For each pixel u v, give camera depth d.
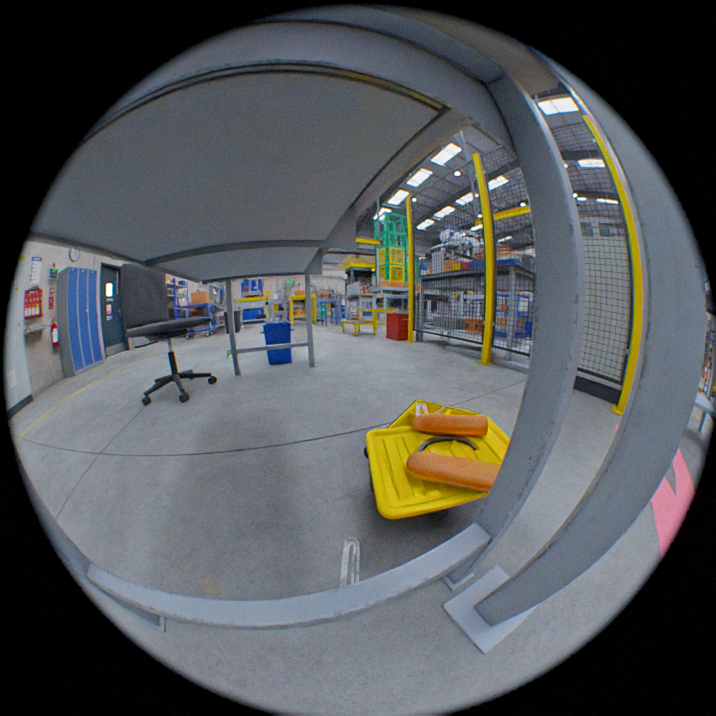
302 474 0.542
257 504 0.417
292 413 0.898
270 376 1.400
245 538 0.316
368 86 0.063
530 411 0.147
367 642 0.132
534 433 0.142
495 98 0.067
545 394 0.132
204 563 0.224
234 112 0.065
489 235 1.347
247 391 1.130
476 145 7.944
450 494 0.298
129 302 0.755
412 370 1.501
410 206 2.238
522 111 0.056
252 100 0.059
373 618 0.178
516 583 0.115
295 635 0.134
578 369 0.885
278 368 1.592
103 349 2.233
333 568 0.280
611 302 0.643
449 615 0.161
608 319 0.686
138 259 0.282
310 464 0.585
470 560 0.196
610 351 0.698
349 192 0.247
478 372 1.419
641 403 0.051
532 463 0.141
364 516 0.409
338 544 0.335
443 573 0.148
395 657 0.098
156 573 0.140
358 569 0.275
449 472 0.303
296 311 5.615
